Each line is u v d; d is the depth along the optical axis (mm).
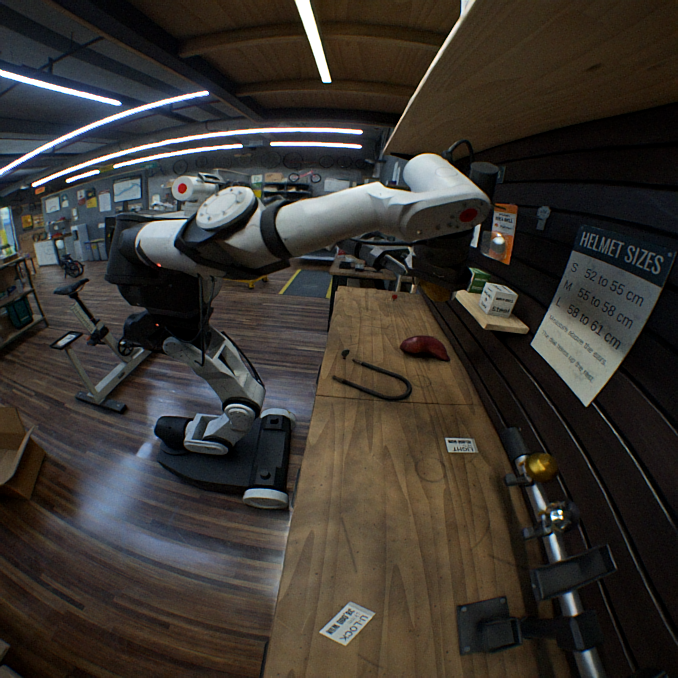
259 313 2902
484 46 144
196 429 1075
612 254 274
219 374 800
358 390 698
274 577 721
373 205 265
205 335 781
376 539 343
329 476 458
